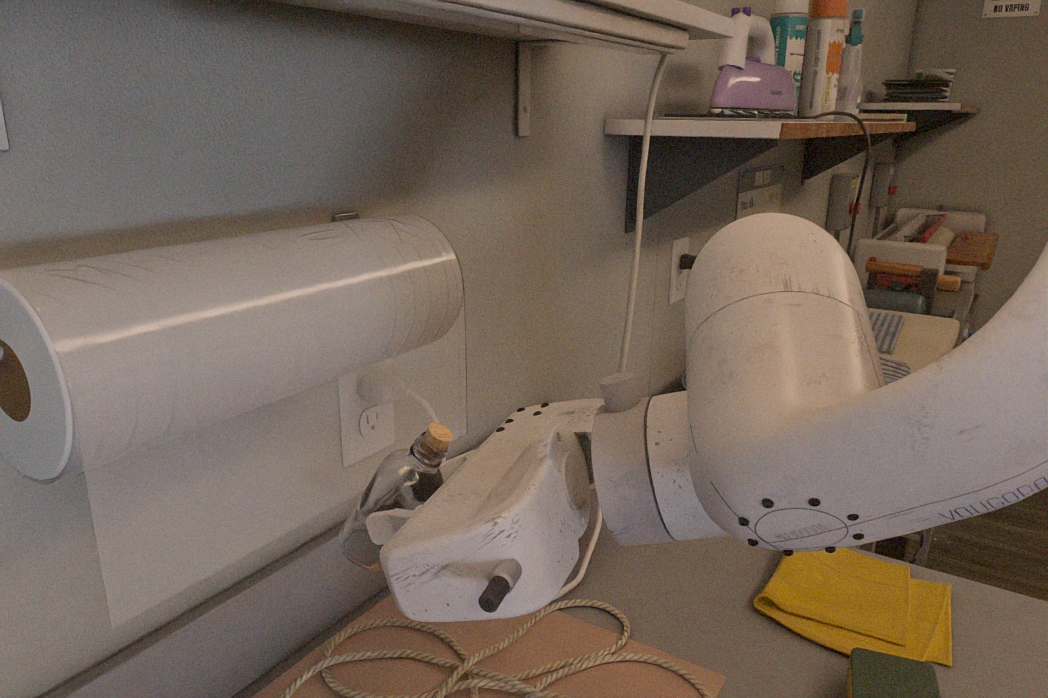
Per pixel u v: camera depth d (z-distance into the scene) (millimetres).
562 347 1058
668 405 379
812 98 1474
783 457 248
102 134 485
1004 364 214
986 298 3399
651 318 1316
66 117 466
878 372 281
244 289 429
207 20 533
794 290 293
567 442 425
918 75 3194
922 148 3393
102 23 474
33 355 351
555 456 405
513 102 862
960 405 219
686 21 680
